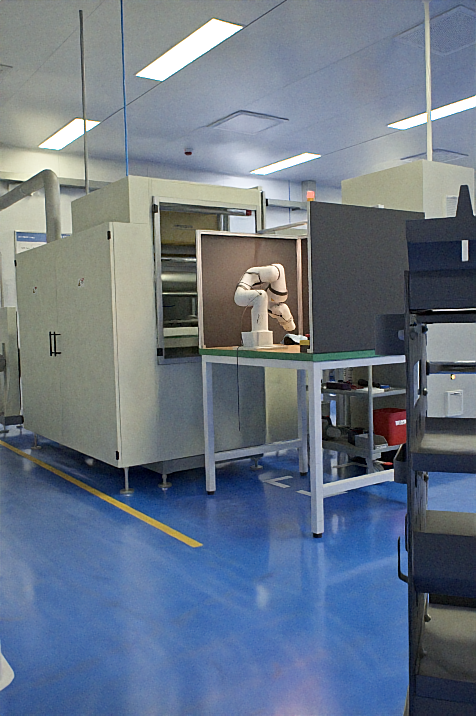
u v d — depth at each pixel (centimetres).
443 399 398.7
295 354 284.6
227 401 395.5
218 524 304.0
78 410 400.8
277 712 157.2
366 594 222.8
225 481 384.1
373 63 514.3
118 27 438.2
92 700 164.2
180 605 218.4
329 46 479.4
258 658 182.7
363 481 294.9
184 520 311.4
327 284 277.4
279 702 161.3
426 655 111.2
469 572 98.1
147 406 364.6
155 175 826.9
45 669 179.6
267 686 168.6
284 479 384.9
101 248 358.8
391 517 306.8
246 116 636.9
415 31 453.2
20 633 201.1
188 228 430.3
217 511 324.6
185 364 378.0
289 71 526.9
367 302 290.9
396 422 381.6
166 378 371.0
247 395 404.0
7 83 533.8
